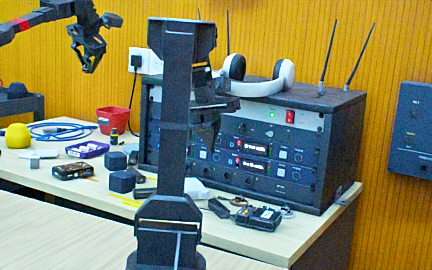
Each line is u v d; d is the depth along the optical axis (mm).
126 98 1882
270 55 1585
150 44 766
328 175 1231
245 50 1622
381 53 1427
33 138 1701
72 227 1107
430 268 1465
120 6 1823
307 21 1511
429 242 1454
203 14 1671
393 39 1406
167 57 749
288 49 1554
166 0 1729
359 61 1389
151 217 792
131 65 1804
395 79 1421
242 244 1069
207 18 1667
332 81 1507
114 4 1834
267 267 999
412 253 1482
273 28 1565
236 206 1257
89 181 1354
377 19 1417
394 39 1405
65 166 1374
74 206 1986
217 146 1346
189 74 753
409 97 1353
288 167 1260
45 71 2054
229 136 1324
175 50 746
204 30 759
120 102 1898
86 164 1405
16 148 1577
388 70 1426
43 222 1120
